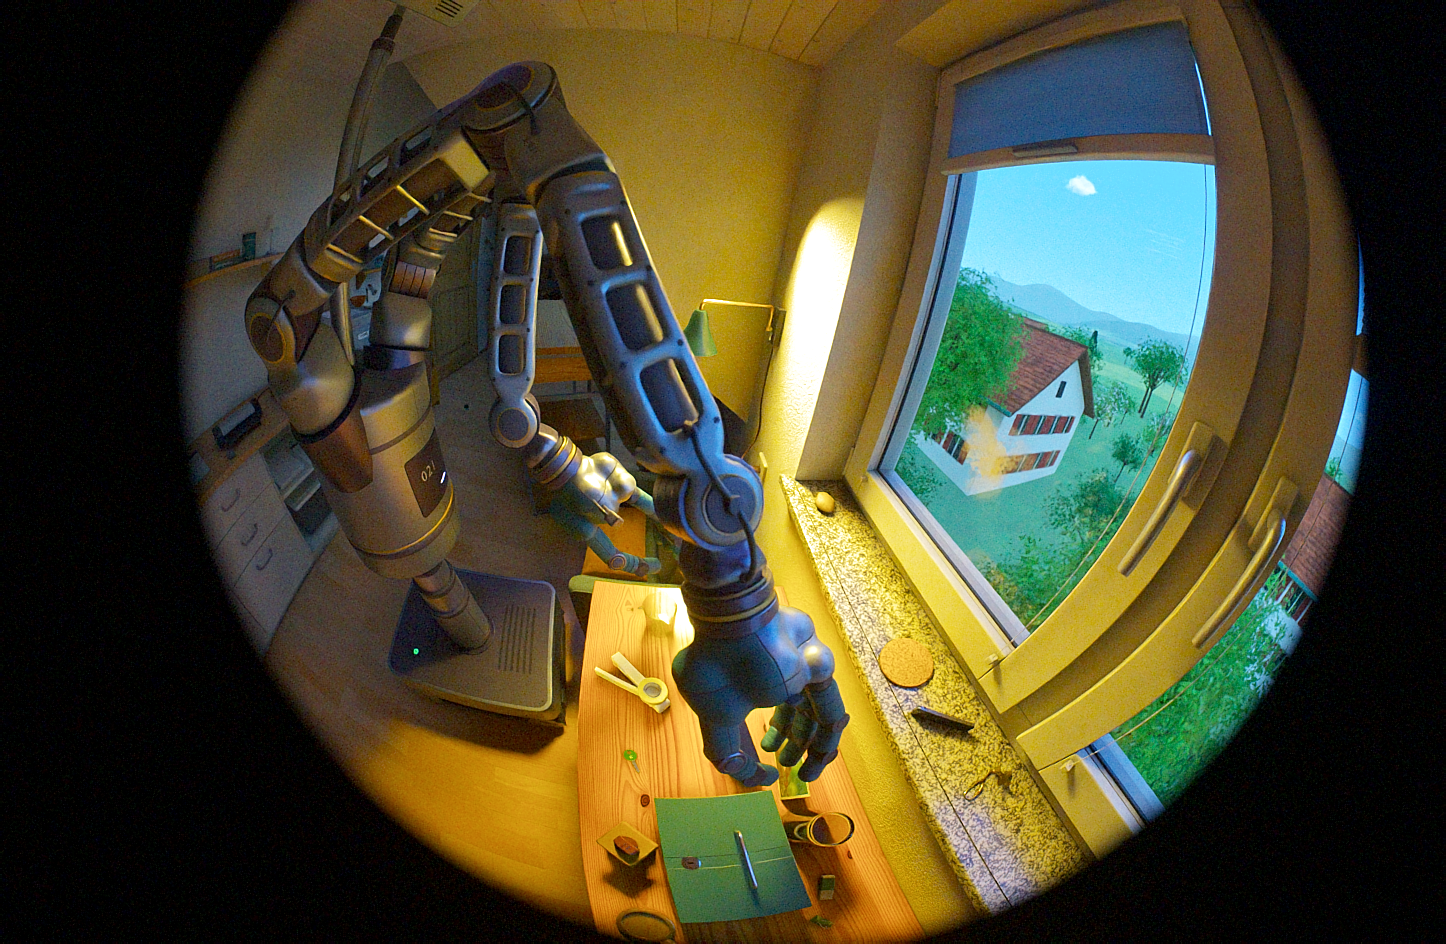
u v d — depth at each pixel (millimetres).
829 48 848
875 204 646
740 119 1018
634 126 945
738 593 224
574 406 1828
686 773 267
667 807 167
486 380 2570
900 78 560
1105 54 173
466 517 1222
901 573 556
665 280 1149
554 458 405
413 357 445
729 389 1335
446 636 495
